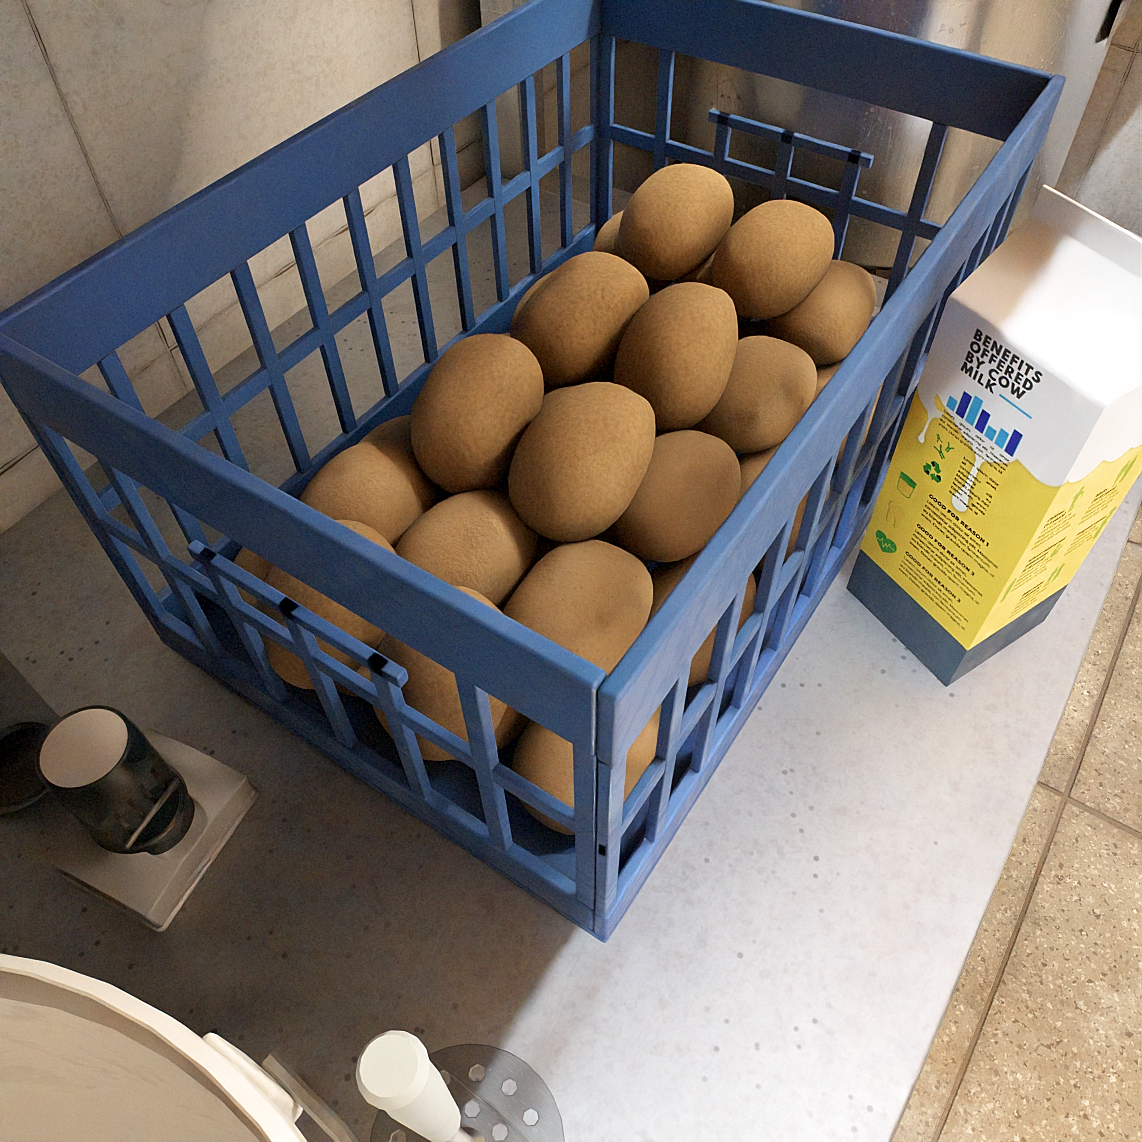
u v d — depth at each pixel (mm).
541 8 603
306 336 560
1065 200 393
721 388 544
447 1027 435
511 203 887
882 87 583
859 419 434
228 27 639
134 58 591
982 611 491
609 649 462
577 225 861
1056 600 555
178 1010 441
